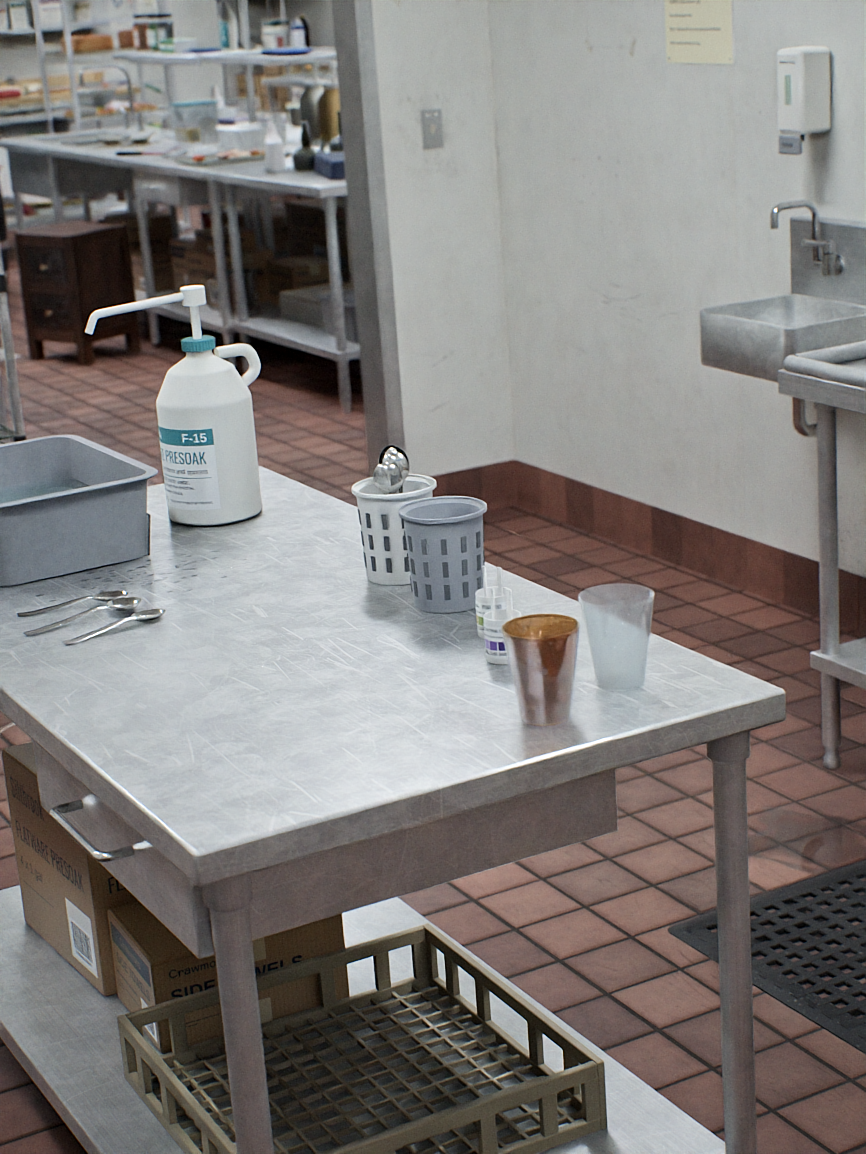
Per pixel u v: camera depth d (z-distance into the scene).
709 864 4.128
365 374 6.616
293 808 2.225
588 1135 2.772
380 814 2.229
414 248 6.462
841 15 4.998
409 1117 2.821
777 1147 3.162
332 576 3.038
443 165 6.447
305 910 2.327
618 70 5.855
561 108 6.149
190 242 10.013
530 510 6.759
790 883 4.027
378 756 2.351
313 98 10.029
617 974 3.720
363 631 2.784
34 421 8.635
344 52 6.304
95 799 2.500
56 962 3.362
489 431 6.739
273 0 16.604
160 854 2.322
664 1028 3.531
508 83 6.380
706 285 5.693
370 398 6.619
